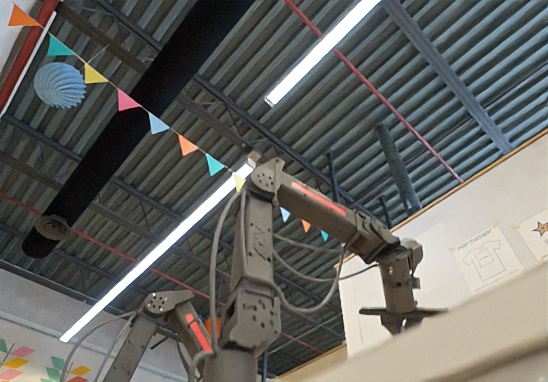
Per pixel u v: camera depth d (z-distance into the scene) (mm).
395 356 233
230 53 3366
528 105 3679
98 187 3288
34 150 3949
